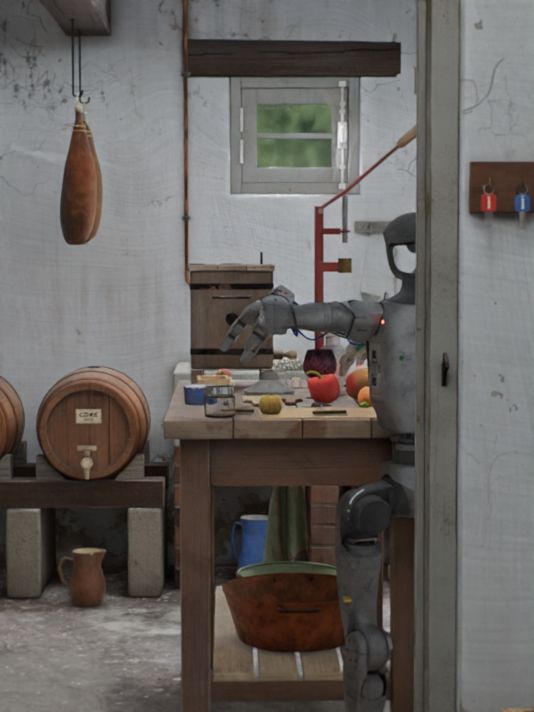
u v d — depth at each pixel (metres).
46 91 6.224
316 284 4.715
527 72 2.514
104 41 6.218
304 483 3.826
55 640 5.159
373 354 3.600
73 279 6.275
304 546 4.879
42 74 6.218
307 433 3.748
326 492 5.909
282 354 4.613
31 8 6.205
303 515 4.860
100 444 5.743
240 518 6.353
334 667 3.895
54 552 6.226
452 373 2.542
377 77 6.254
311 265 6.291
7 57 6.212
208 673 3.825
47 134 6.235
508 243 2.532
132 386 5.906
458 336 2.545
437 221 2.526
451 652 2.572
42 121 6.231
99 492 5.772
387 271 6.302
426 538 2.587
